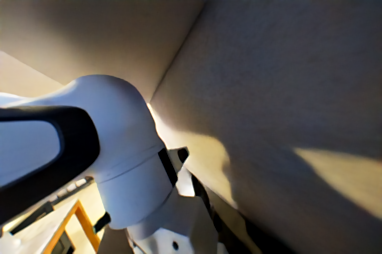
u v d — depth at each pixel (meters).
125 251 0.202
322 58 0.062
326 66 0.062
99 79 0.103
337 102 0.064
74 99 0.087
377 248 0.074
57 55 0.101
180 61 0.183
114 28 0.095
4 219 0.052
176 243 0.077
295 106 0.081
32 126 0.060
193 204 0.097
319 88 0.068
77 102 0.087
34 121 0.061
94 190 2.074
